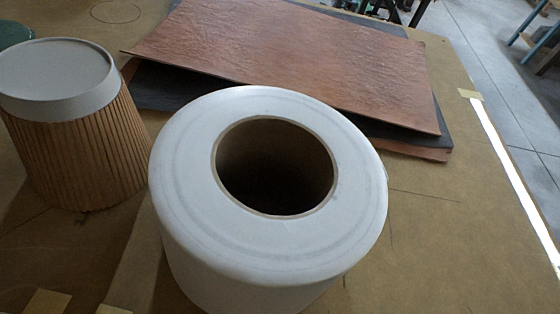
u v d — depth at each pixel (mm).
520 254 314
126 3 471
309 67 440
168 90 354
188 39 424
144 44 397
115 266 230
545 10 4020
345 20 574
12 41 328
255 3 537
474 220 332
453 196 348
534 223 347
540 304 282
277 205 294
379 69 478
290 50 459
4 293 205
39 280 214
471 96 502
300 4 578
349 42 515
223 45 432
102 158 224
